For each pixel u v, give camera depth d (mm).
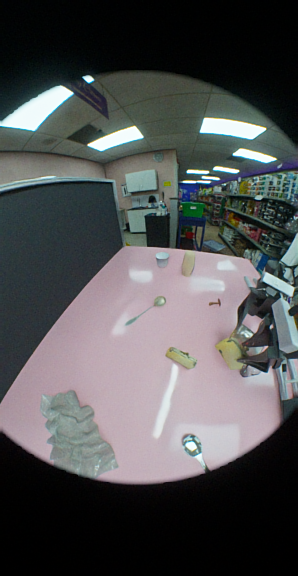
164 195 3023
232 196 2229
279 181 544
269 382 141
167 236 1990
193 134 1193
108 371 285
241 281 512
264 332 139
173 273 641
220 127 770
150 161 2417
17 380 204
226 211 2442
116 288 593
